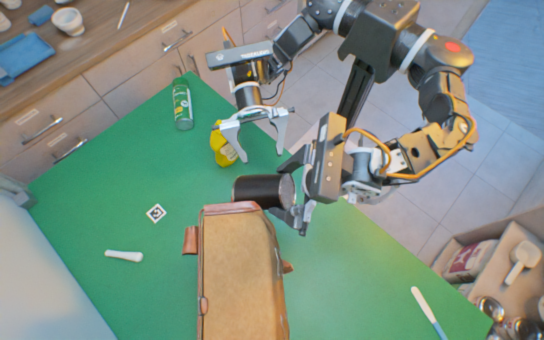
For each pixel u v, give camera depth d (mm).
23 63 954
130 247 797
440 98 531
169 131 960
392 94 2070
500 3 2513
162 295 746
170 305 737
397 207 1707
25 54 971
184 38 1187
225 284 415
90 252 790
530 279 1052
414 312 736
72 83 1003
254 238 440
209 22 1287
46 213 836
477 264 1211
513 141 1911
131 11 1086
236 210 458
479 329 721
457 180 1786
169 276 766
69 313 625
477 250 1274
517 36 2339
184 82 986
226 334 387
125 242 803
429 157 425
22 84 931
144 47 1124
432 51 575
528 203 1583
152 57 1181
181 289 753
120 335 707
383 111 2004
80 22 998
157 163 909
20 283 570
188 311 731
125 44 1044
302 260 788
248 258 427
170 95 1025
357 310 736
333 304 742
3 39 1017
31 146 1040
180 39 1178
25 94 914
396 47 614
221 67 520
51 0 1109
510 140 1914
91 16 1072
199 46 1334
